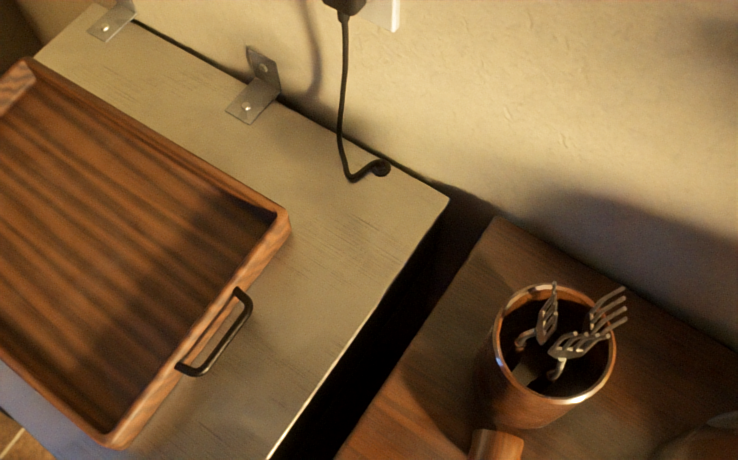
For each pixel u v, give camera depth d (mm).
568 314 498
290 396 571
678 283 565
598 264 623
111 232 643
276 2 595
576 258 639
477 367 524
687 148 433
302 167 680
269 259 622
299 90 708
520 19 434
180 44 796
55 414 565
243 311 567
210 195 660
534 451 526
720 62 362
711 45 357
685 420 534
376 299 612
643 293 614
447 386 553
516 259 606
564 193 565
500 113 530
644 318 577
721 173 431
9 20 1072
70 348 588
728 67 362
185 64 750
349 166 680
